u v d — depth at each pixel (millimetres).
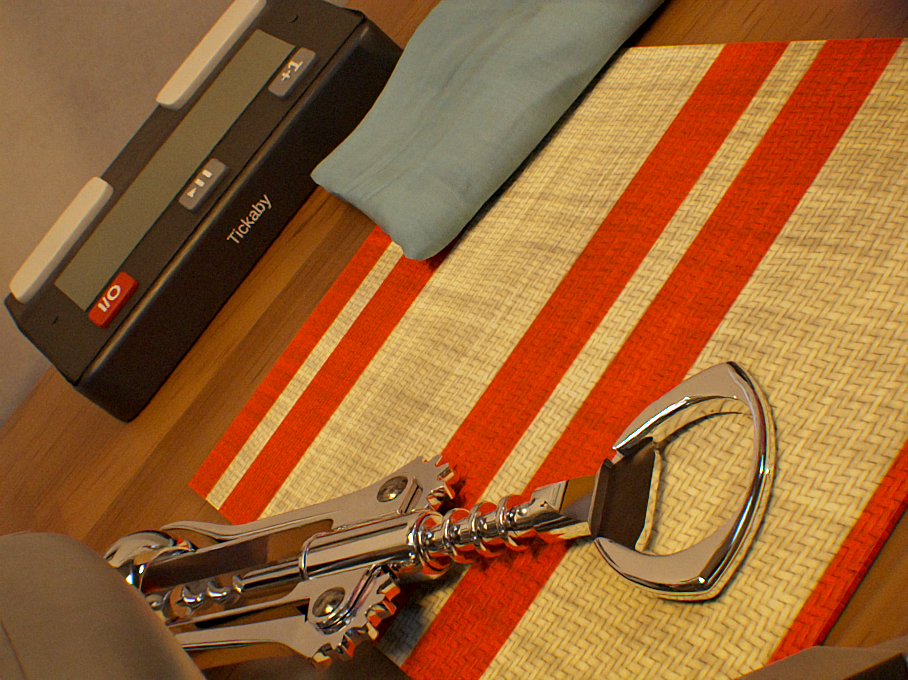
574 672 228
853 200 250
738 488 226
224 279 459
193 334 458
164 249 458
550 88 349
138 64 571
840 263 242
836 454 215
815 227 254
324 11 477
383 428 327
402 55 438
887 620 190
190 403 431
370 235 404
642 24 364
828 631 196
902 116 255
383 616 256
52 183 569
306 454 347
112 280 464
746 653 203
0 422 586
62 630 118
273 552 307
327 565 273
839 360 227
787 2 316
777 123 284
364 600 258
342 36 465
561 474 265
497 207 355
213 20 579
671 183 300
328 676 283
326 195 456
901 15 278
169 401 445
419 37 433
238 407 402
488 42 379
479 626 254
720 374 239
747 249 265
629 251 296
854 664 137
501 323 317
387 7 538
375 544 265
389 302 366
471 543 256
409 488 281
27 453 524
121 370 450
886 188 245
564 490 244
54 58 556
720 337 255
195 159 472
